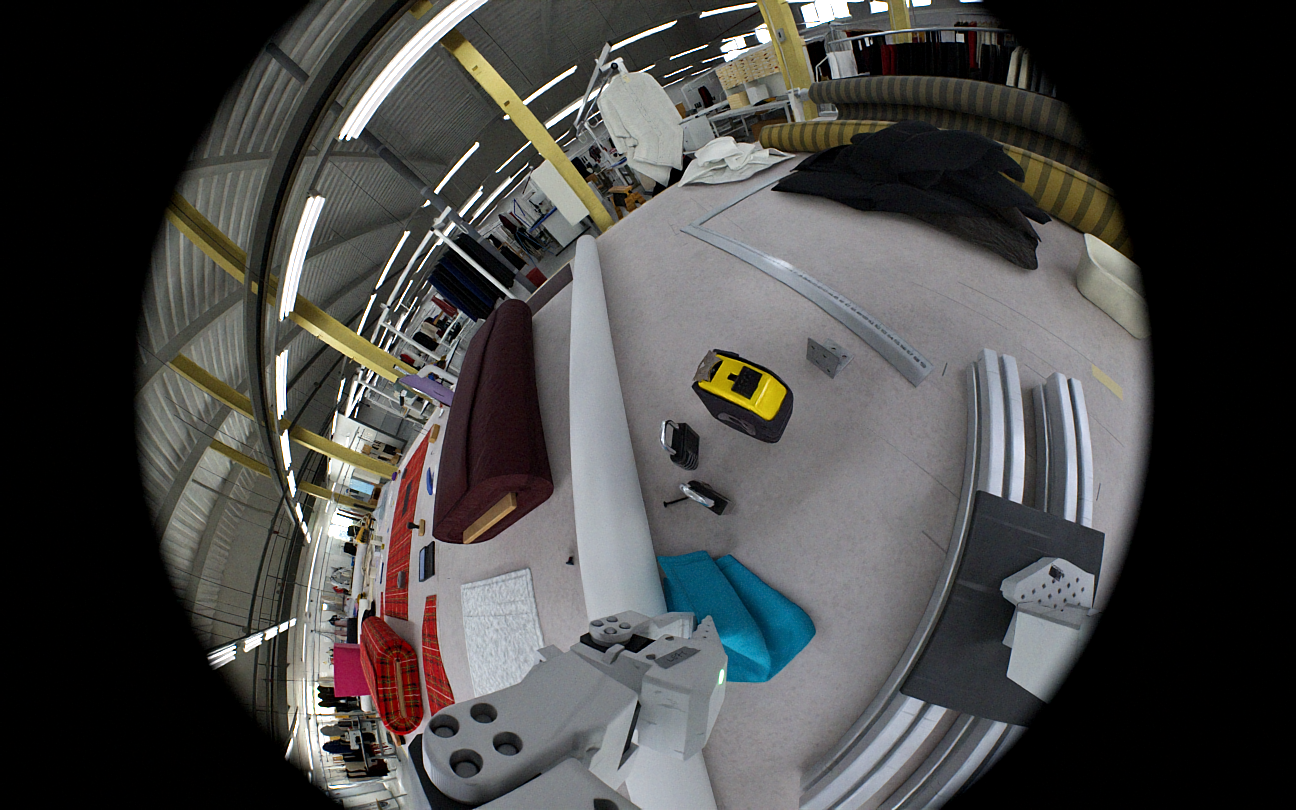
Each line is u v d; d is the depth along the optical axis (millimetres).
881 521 133
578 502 221
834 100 391
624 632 80
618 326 462
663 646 72
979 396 101
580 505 217
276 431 1247
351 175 2492
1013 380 69
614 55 5883
